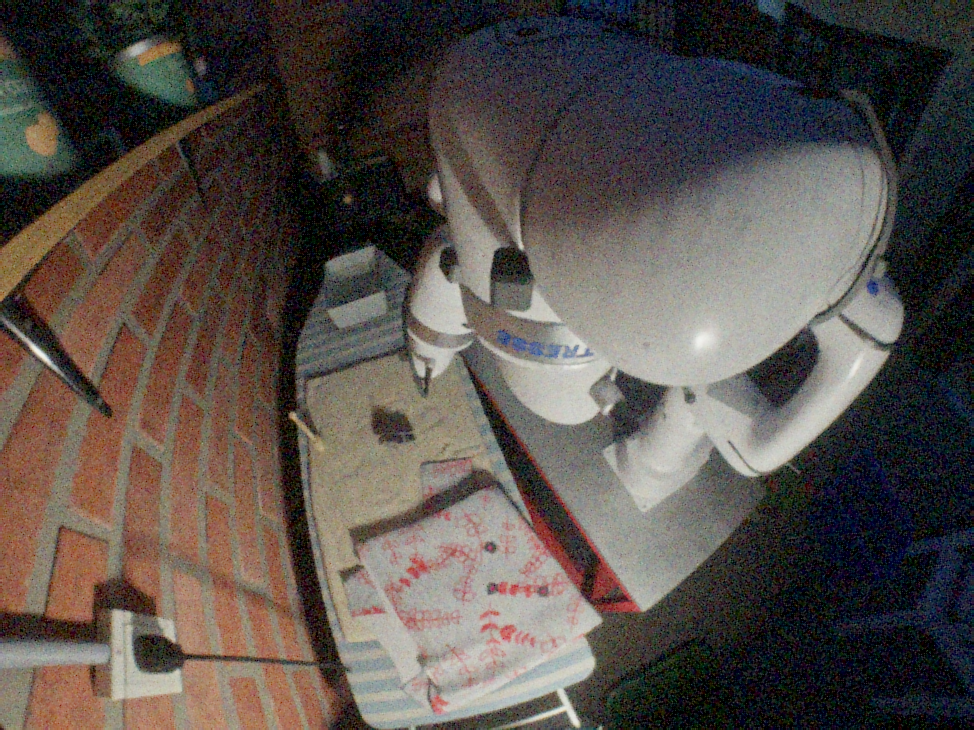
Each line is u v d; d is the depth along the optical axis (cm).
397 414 61.5
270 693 25.0
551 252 6.1
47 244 7.7
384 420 60.9
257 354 70.7
